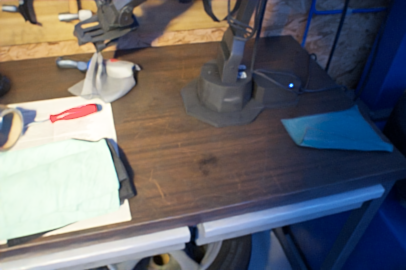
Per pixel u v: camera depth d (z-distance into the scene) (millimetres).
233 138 855
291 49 1177
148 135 845
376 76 1341
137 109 911
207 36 1178
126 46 1122
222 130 873
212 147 829
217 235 811
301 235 1560
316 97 993
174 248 797
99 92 917
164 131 858
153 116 895
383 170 807
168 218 685
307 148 845
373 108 1386
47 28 1001
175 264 1284
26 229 637
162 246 714
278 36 1237
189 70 1052
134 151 805
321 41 1319
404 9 1169
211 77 885
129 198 712
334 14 1257
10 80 969
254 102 944
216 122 878
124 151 804
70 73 1008
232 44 817
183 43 1164
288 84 933
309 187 759
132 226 670
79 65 988
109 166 716
